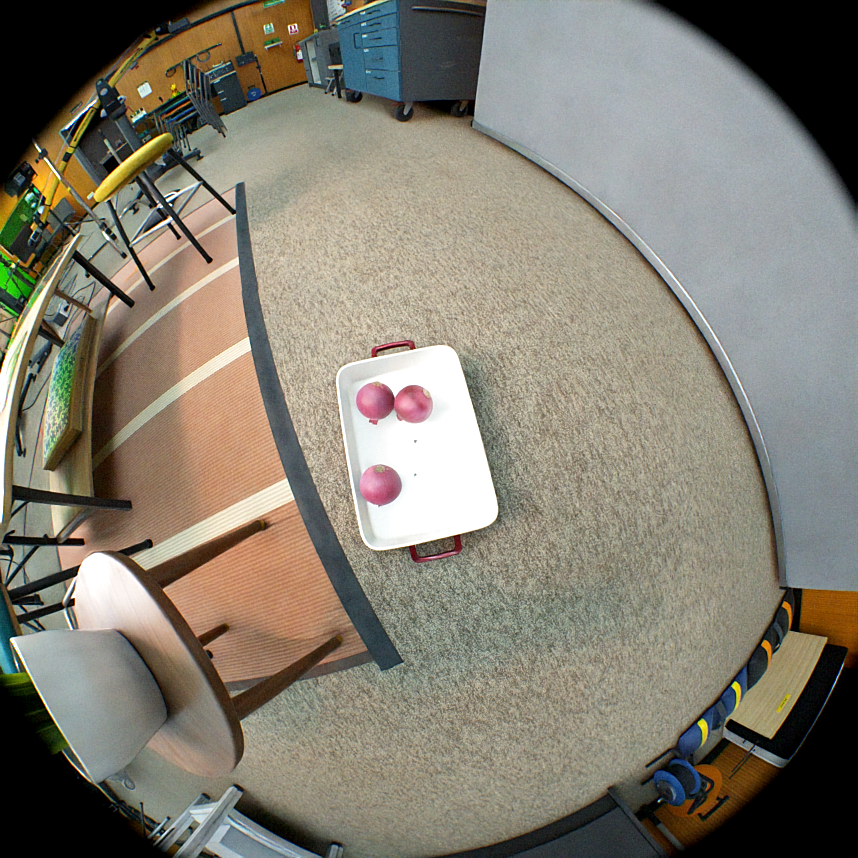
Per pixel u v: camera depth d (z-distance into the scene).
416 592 0.485
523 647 0.454
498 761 0.366
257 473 0.528
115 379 0.588
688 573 0.475
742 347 0.478
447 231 0.704
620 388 0.590
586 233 0.736
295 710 0.402
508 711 0.412
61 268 0.238
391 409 0.514
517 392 0.581
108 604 0.134
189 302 0.648
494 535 0.512
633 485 0.533
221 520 0.502
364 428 0.551
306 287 0.648
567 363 0.601
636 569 0.487
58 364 0.411
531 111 0.613
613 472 0.541
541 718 0.401
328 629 0.457
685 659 0.407
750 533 0.487
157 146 0.259
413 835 0.256
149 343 0.616
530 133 0.715
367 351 0.600
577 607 0.472
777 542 0.428
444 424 0.554
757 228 0.241
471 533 0.513
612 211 0.687
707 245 0.434
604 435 0.561
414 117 1.044
